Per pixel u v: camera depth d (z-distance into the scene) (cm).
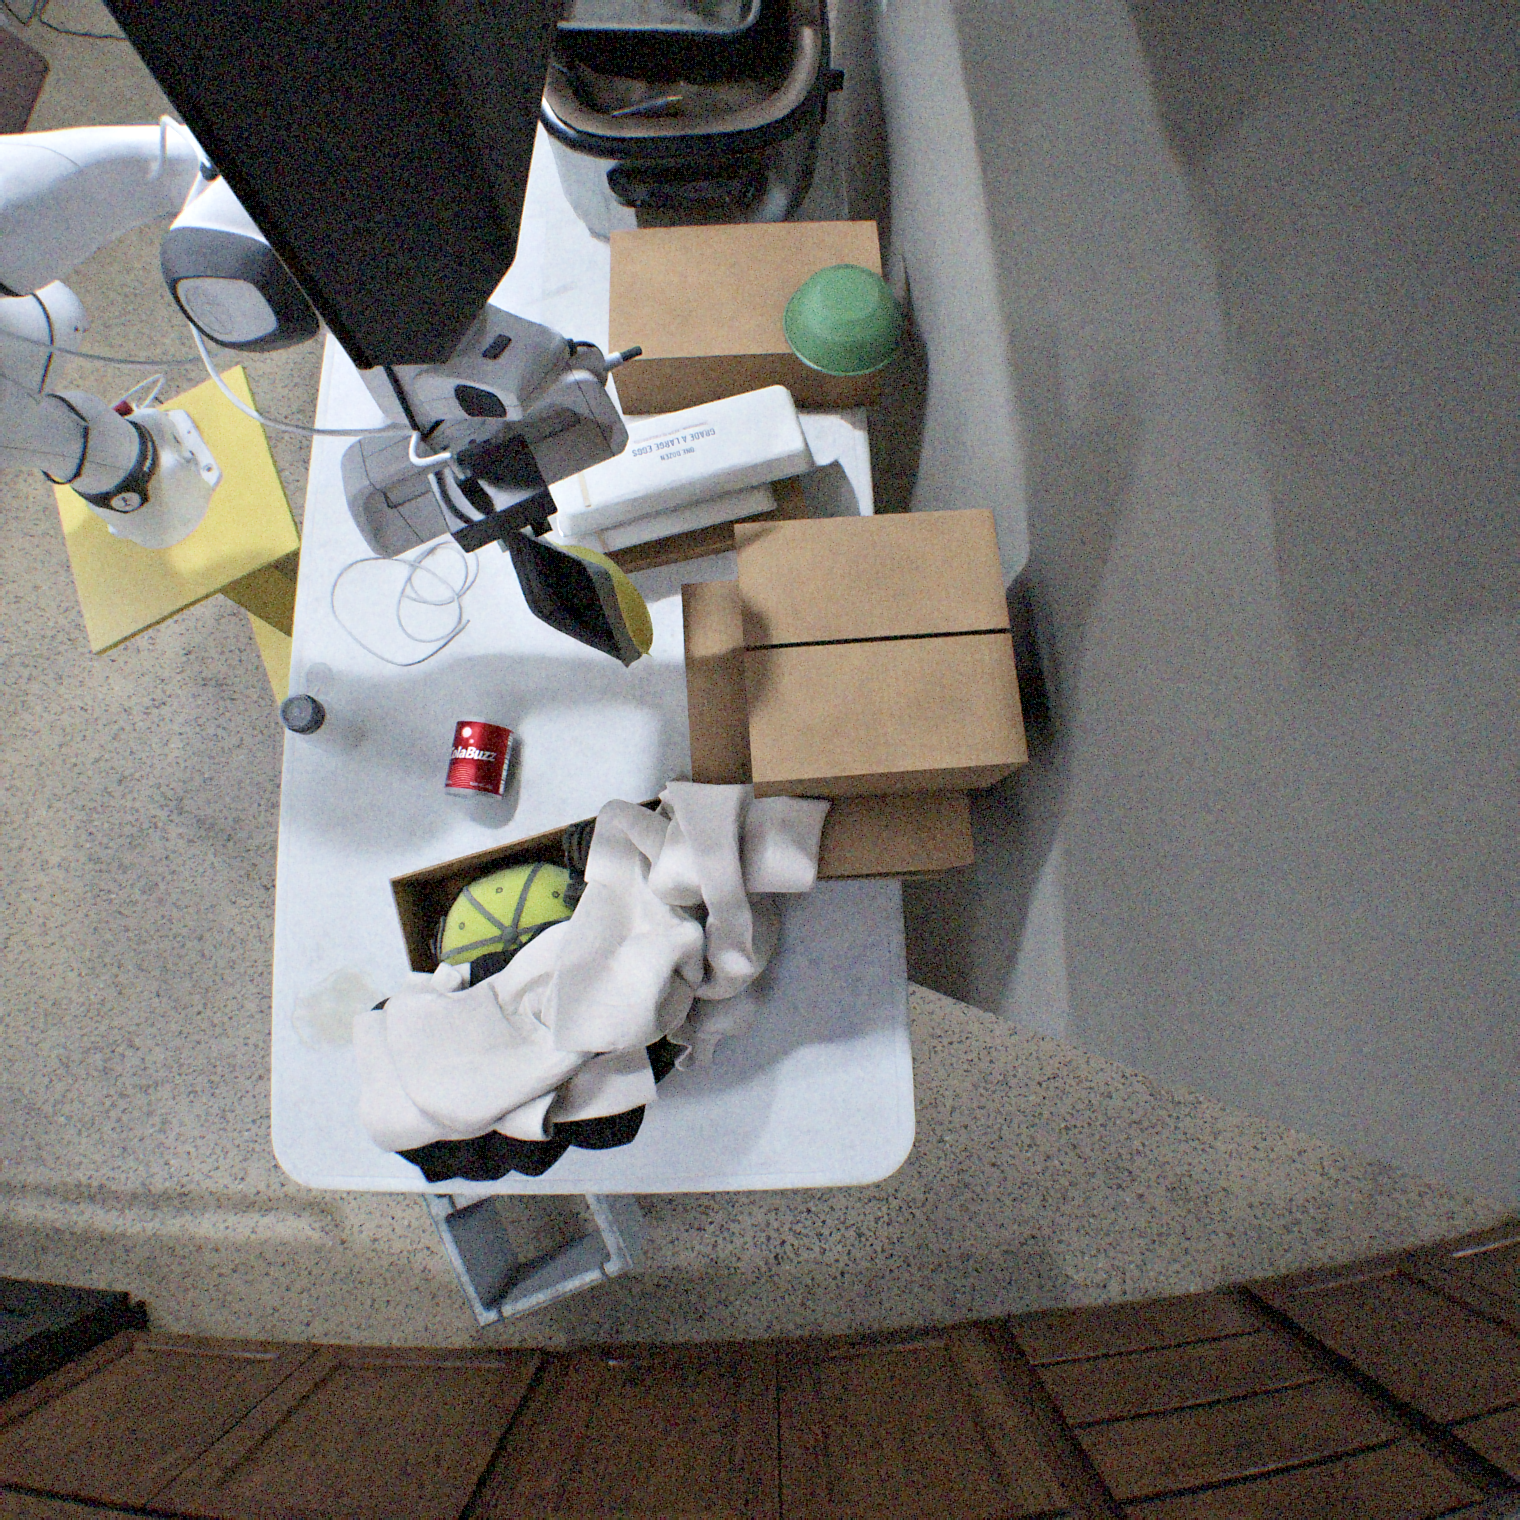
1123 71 47.5
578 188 109.2
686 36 101.3
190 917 174.6
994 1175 163.8
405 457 55.3
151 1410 118.1
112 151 48.9
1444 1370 105.4
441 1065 77.0
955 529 71.4
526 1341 158.2
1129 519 55.2
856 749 67.9
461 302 25.7
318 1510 95.9
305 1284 160.1
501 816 104.0
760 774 67.6
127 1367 131.6
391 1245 161.8
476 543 54.8
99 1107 166.7
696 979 86.5
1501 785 26.6
